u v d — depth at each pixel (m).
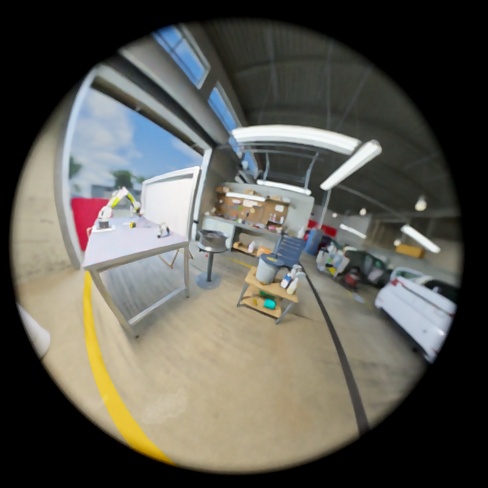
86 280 0.456
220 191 2.853
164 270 1.285
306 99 1.039
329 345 0.563
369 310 0.955
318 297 1.421
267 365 0.468
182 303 0.893
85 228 0.653
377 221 4.255
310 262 3.596
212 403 0.196
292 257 2.160
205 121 1.180
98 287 0.209
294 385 0.297
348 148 0.707
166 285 1.041
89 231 0.723
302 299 1.344
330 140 0.781
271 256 1.011
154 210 1.030
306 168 4.748
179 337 0.557
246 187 2.721
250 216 2.845
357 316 0.880
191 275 1.395
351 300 1.324
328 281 2.132
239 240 3.186
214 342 0.609
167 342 0.481
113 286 0.642
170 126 1.531
